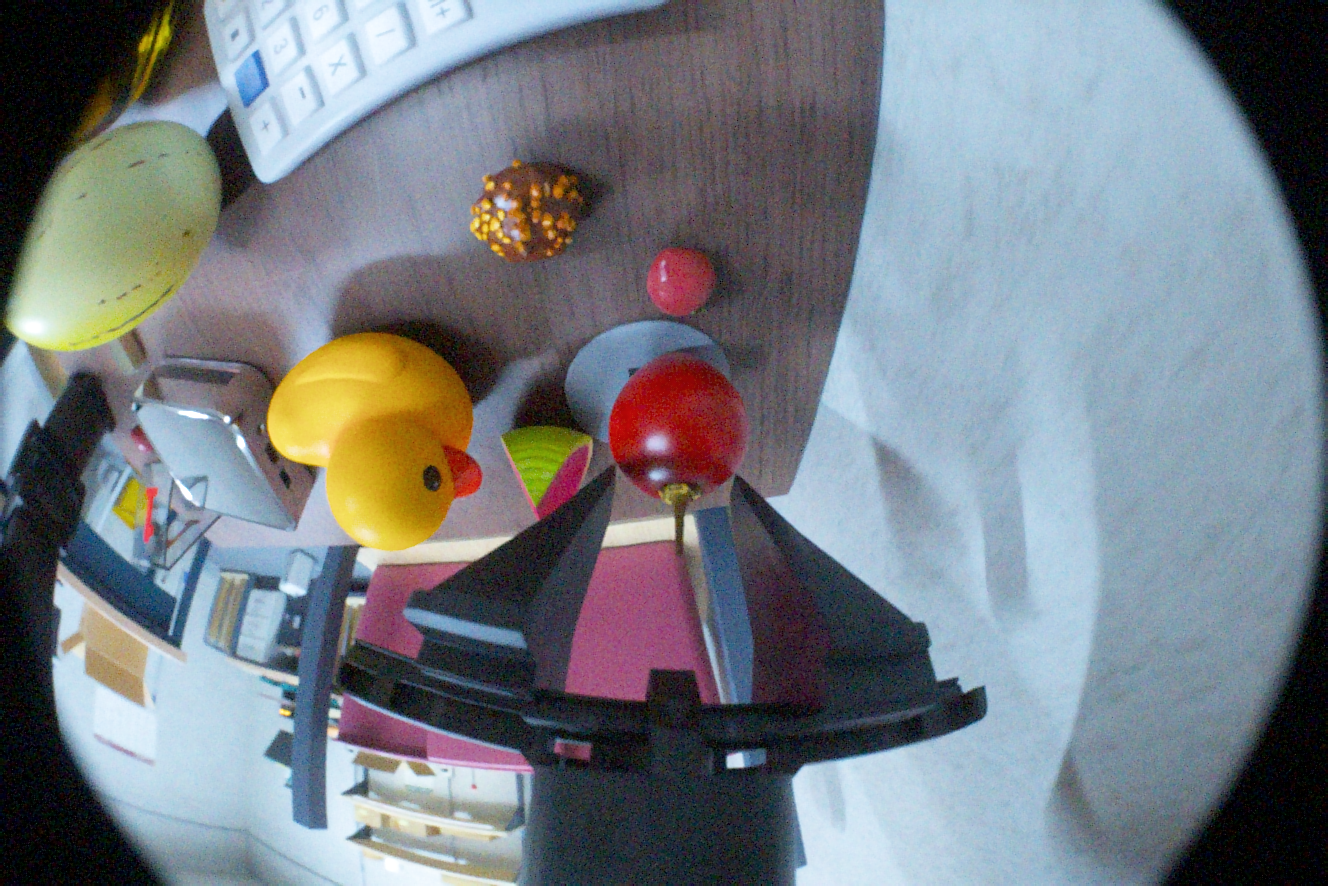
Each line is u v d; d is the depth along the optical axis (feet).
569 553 0.305
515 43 0.224
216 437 0.355
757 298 0.491
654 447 0.405
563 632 0.321
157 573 3.361
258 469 0.420
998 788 0.211
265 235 0.284
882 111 0.310
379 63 0.174
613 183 0.361
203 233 0.182
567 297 0.456
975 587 0.318
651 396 0.411
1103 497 0.168
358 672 0.247
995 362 0.275
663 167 0.354
